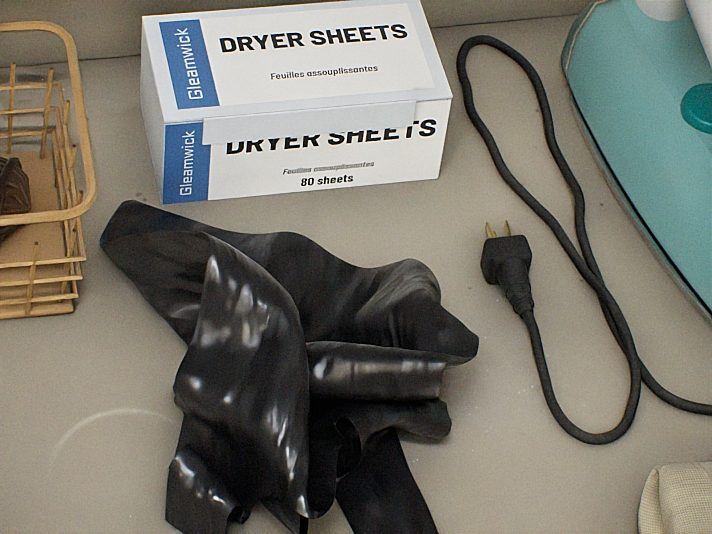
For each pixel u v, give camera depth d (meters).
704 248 1.316
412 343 1.207
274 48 1.351
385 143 1.356
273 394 1.155
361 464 1.223
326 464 1.162
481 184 1.391
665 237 1.348
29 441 1.215
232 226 1.344
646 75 1.370
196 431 1.196
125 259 1.265
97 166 1.369
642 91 1.365
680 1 1.394
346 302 1.304
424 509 1.199
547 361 1.294
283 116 1.314
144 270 1.261
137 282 1.270
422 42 1.369
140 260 1.258
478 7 1.486
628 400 1.273
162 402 1.244
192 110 1.306
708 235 1.312
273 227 1.347
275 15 1.373
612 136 1.392
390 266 1.308
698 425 1.271
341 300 1.306
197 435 1.197
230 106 1.312
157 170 1.352
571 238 1.366
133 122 1.399
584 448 1.251
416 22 1.382
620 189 1.391
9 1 1.381
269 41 1.355
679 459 1.252
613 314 1.310
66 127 1.311
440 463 1.233
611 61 1.395
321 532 1.192
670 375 1.296
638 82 1.370
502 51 1.479
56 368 1.253
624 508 1.224
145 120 1.391
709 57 1.304
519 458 1.241
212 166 1.336
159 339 1.276
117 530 1.180
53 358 1.258
